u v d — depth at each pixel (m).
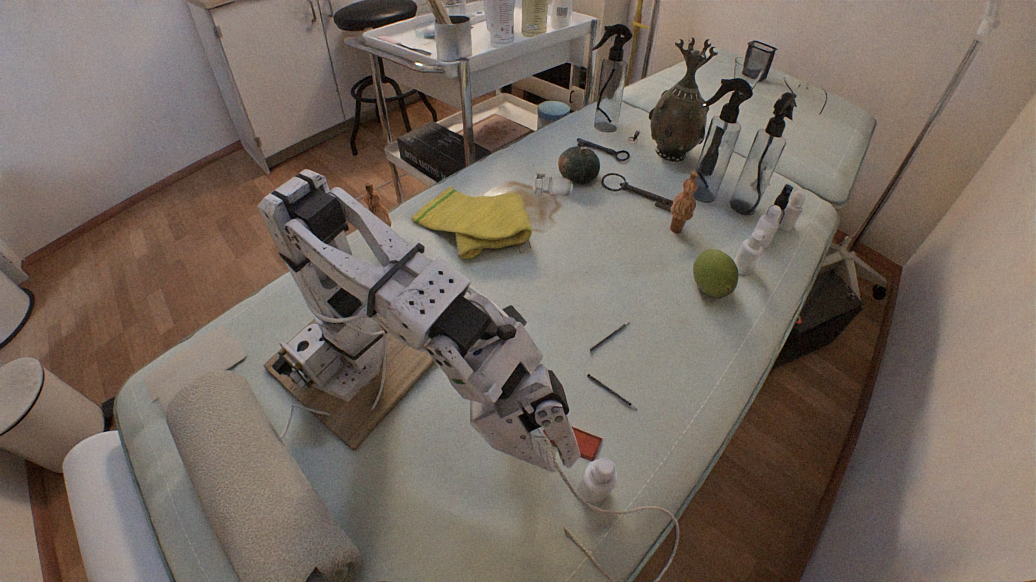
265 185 1.862
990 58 0.949
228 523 0.290
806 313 1.136
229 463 0.320
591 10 1.728
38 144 1.322
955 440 0.599
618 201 0.713
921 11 1.032
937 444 0.647
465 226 0.615
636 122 0.908
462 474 0.413
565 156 0.721
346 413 0.441
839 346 1.300
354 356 0.417
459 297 0.285
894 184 1.157
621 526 0.379
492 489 0.402
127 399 0.438
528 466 0.420
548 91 2.180
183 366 0.472
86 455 0.429
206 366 0.475
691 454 0.434
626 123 0.906
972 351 0.701
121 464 0.445
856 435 1.039
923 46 1.082
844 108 1.069
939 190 1.265
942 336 0.873
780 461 1.044
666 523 0.397
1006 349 0.588
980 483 0.475
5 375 0.787
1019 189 0.796
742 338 0.527
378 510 0.381
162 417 0.427
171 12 1.496
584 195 0.722
